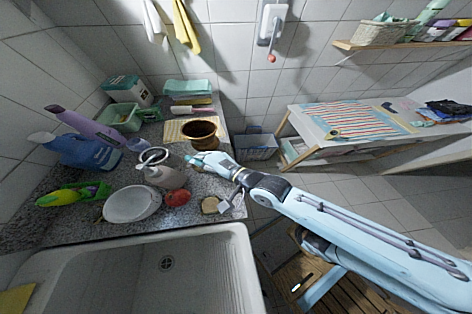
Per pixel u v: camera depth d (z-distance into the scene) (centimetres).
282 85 79.3
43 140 28.1
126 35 48.6
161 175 29.7
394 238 15.8
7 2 33.5
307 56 64.5
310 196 21.2
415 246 14.9
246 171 26.8
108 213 28.4
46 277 26.5
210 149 42.3
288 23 51.3
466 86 78.5
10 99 30.9
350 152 119.6
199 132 43.8
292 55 63.1
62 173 36.6
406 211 109.8
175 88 58.4
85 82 50.2
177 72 63.9
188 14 44.4
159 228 32.0
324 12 49.5
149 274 46.8
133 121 51.6
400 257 14.6
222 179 40.5
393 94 100.5
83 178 40.7
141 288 44.6
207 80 63.8
